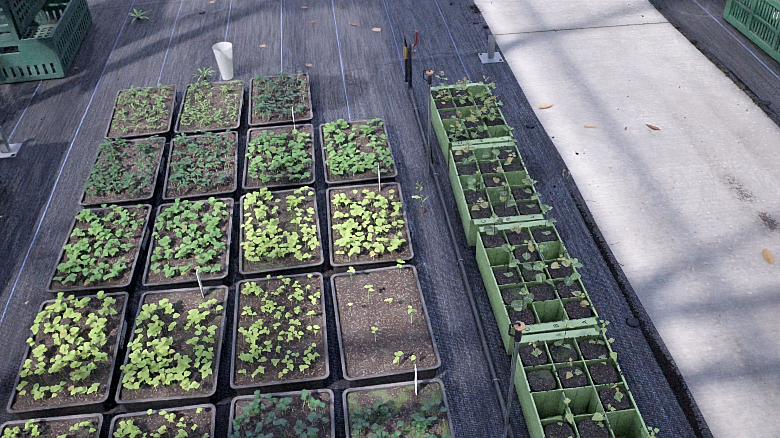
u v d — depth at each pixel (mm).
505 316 1707
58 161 2451
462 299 1877
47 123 2656
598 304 1847
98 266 1948
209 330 1700
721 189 2216
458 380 1671
